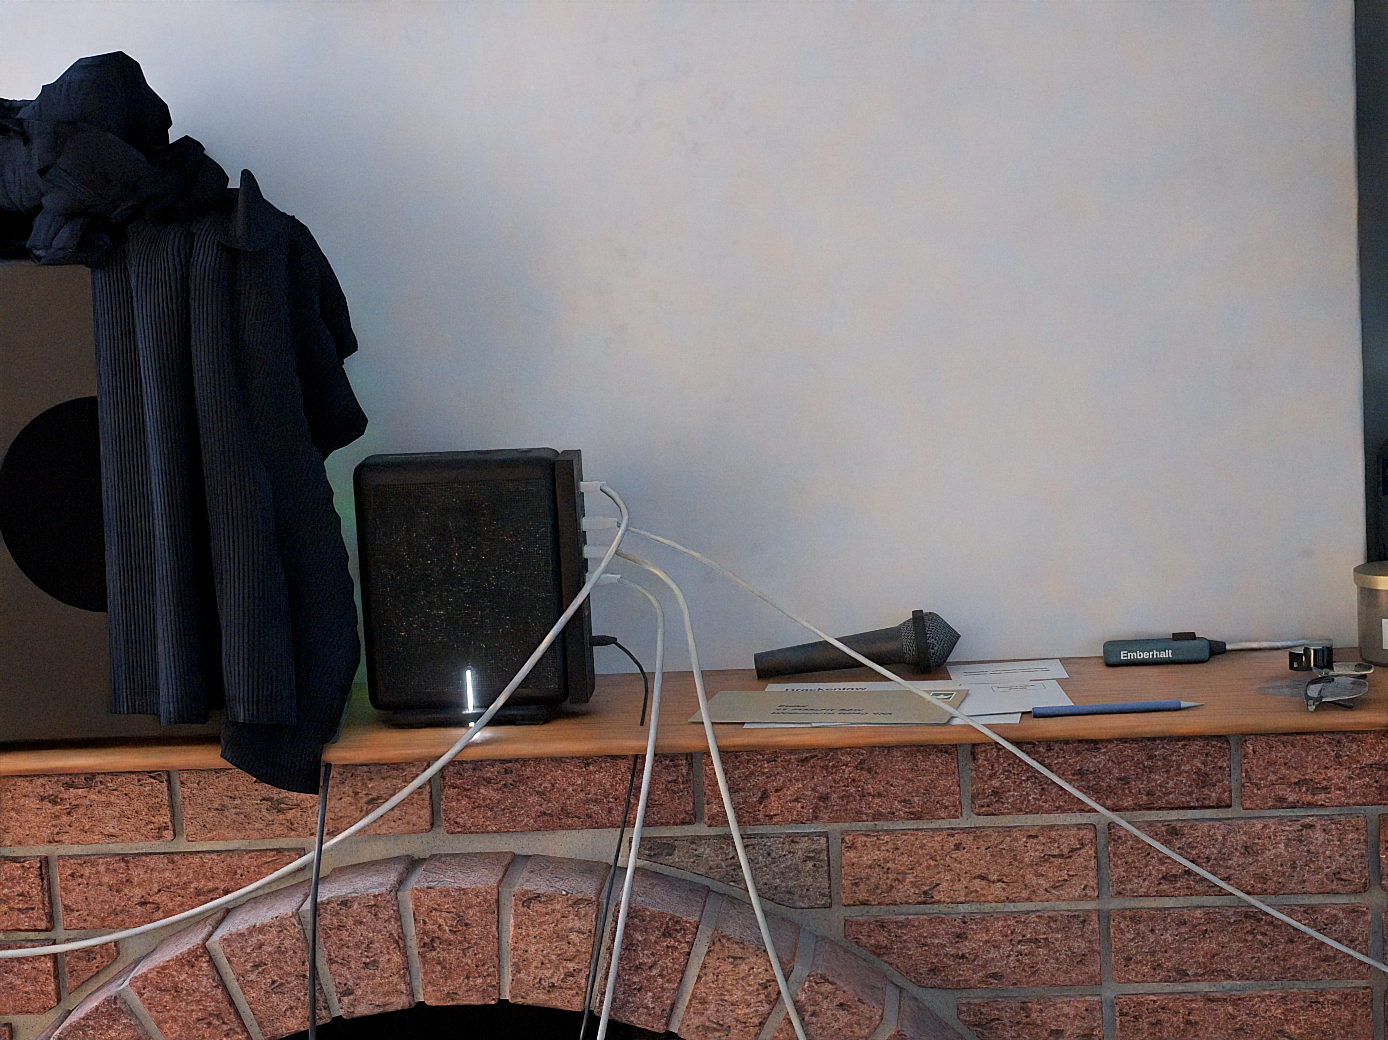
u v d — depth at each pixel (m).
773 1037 2.835
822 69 3.000
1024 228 3.009
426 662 2.927
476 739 2.877
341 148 3.048
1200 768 2.859
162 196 2.845
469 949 2.843
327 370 2.921
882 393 3.044
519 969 2.841
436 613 2.919
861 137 3.007
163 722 2.854
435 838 2.936
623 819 2.853
